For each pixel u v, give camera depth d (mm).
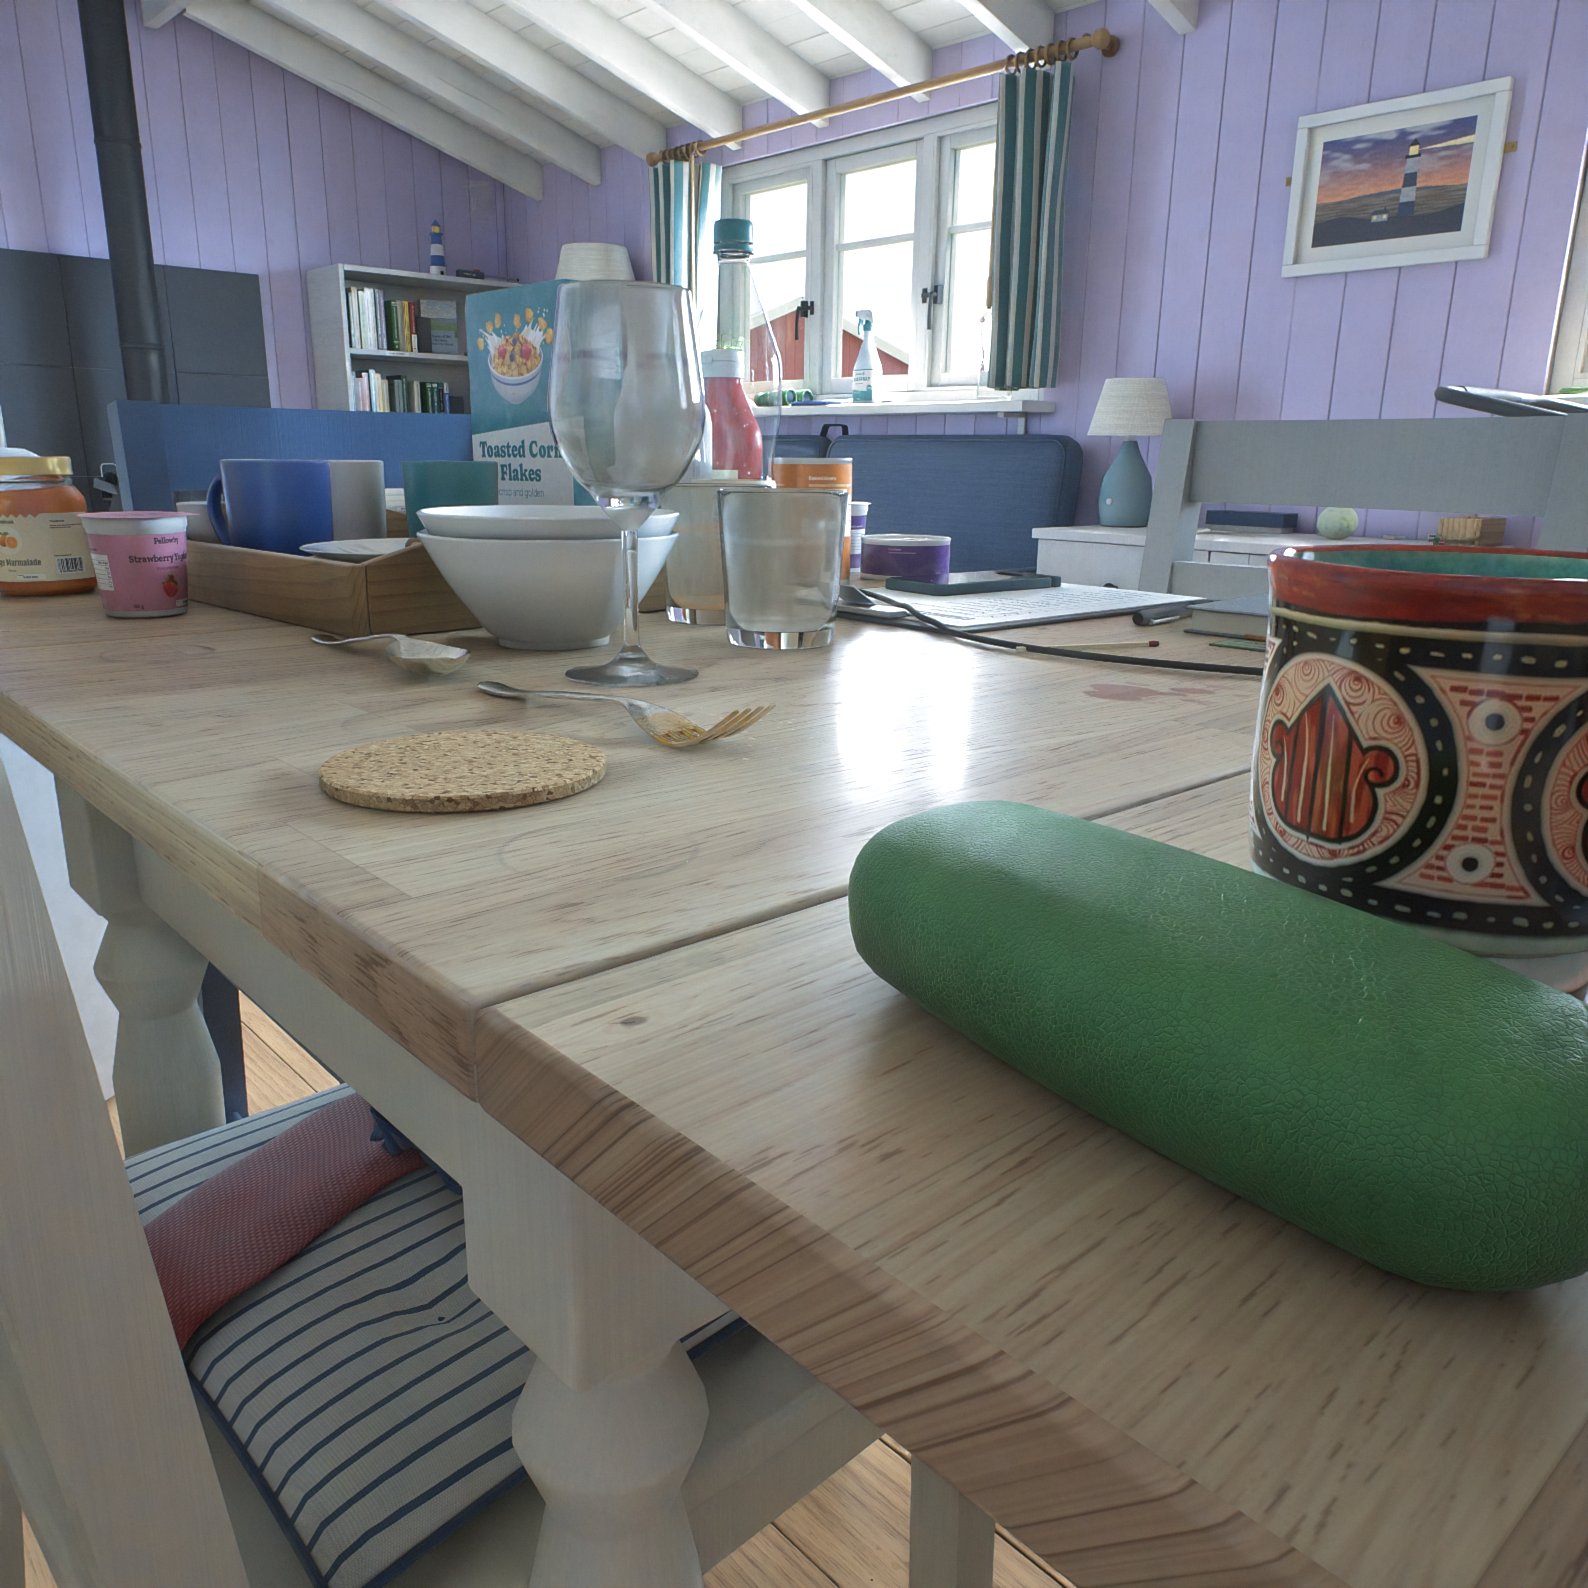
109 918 720
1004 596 1013
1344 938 207
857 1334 186
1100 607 948
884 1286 181
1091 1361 166
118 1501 352
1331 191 2675
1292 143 2724
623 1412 376
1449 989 191
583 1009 265
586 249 4261
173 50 4189
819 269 3869
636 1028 257
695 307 4091
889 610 871
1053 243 3041
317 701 580
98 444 4249
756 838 384
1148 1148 217
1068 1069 218
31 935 307
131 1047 740
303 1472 480
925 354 3614
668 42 3677
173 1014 745
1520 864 260
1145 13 2924
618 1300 350
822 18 3140
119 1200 335
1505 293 2470
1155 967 208
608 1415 375
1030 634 828
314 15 3817
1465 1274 171
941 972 243
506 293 1154
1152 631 850
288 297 4586
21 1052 311
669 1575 401
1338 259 2687
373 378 4590
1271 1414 158
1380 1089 175
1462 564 326
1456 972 196
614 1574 391
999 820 270
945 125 3429
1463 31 2450
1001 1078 240
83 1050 321
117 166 3887
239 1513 497
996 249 3114
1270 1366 166
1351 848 276
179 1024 748
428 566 784
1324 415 2769
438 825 393
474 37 3753
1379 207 2609
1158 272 3005
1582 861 260
